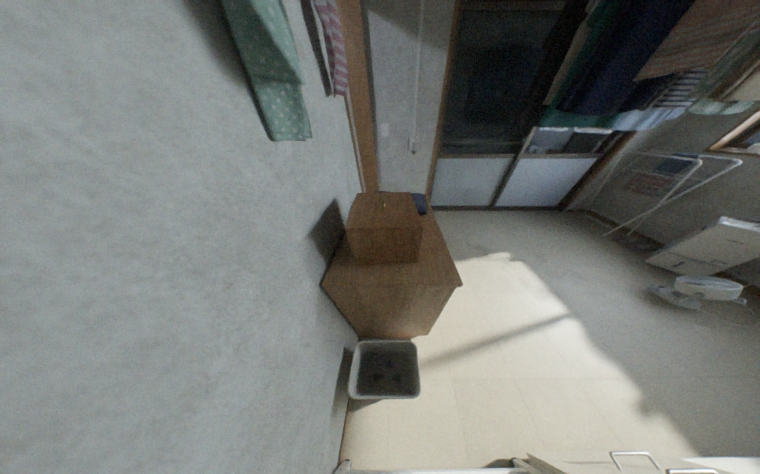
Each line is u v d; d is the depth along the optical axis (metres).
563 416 0.757
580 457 0.588
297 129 0.320
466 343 1.007
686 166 1.520
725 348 0.981
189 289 0.185
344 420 0.710
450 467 0.647
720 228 1.201
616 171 1.990
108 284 0.133
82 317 0.122
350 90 1.388
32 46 0.106
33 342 0.105
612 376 0.875
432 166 1.918
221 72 0.221
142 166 0.151
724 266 1.264
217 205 0.215
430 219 0.801
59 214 0.114
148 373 0.154
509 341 1.015
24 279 0.103
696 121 1.528
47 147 0.110
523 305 1.213
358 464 0.653
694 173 1.460
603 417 0.755
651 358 0.941
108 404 0.132
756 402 0.793
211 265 0.207
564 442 0.696
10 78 0.100
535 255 1.663
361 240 0.458
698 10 0.626
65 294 0.116
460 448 0.684
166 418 0.165
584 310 1.180
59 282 0.114
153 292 0.157
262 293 0.285
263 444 0.283
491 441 0.699
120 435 0.138
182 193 0.180
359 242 0.464
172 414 0.170
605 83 0.863
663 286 1.294
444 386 0.844
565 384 0.849
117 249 0.137
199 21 0.197
